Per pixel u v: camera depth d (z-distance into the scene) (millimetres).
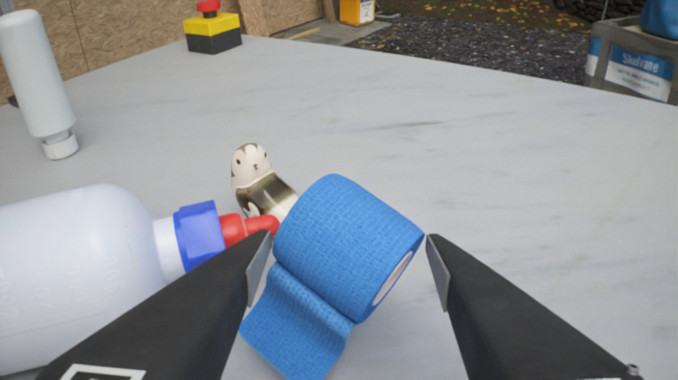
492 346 117
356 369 239
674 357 228
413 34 4309
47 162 459
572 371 102
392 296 282
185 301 135
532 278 288
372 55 704
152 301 134
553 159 414
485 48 3843
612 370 101
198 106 562
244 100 570
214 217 247
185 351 110
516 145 439
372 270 186
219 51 760
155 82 654
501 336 119
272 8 4312
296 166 423
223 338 133
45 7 2654
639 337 242
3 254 198
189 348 112
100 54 3067
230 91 600
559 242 316
